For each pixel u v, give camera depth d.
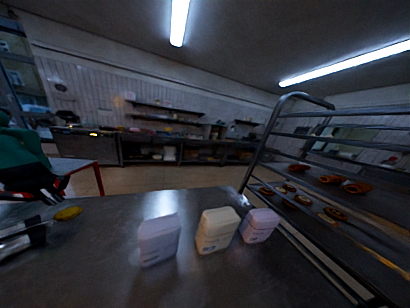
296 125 3.363
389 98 1.975
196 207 0.458
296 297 0.239
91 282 0.221
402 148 0.252
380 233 0.475
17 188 0.279
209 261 0.281
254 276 0.264
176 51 1.836
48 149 2.219
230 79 2.579
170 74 2.192
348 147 5.403
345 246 0.392
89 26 1.547
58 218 0.328
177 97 2.411
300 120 3.270
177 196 0.510
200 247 0.274
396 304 0.253
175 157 2.611
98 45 1.744
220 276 0.256
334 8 0.958
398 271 0.248
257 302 0.224
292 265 0.297
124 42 1.787
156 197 0.485
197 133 2.941
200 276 0.251
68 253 0.260
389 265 0.258
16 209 0.347
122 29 1.520
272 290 0.244
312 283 0.265
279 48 1.478
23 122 2.084
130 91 2.120
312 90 2.590
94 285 0.217
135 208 0.412
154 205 0.439
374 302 0.496
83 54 1.715
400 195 0.446
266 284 0.253
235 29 1.287
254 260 0.297
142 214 0.391
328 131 4.850
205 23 1.263
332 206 0.622
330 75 1.918
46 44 1.571
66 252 0.261
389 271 0.330
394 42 1.185
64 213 0.344
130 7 1.195
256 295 0.233
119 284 0.223
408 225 0.272
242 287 0.243
